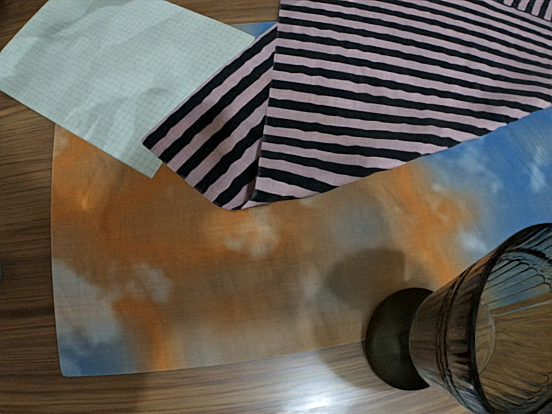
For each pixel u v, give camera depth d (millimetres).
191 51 336
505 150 343
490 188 328
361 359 277
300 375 270
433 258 304
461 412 271
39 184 289
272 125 318
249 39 346
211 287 281
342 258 296
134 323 267
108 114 311
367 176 312
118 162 300
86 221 284
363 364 276
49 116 305
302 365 272
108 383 253
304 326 279
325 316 283
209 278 283
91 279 272
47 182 290
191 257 285
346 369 274
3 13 337
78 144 301
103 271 275
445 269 302
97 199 289
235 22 353
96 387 251
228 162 308
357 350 279
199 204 297
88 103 312
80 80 318
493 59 374
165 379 259
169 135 310
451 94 349
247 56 339
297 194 296
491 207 323
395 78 348
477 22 389
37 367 249
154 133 309
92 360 255
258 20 356
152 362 260
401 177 321
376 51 355
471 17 391
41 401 241
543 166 344
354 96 337
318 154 308
